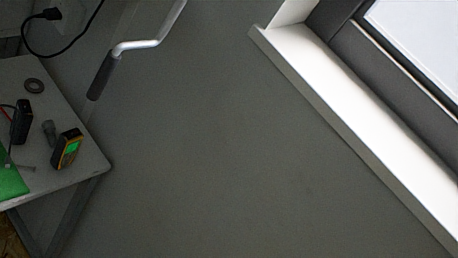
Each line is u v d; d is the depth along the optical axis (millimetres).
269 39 838
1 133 1193
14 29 1403
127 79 1167
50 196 1624
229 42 914
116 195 1331
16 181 1121
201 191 1076
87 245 1524
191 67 1002
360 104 817
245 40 886
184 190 1117
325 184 840
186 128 1059
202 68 980
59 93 1340
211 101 985
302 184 875
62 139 1103
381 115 819
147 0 1047
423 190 735
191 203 1110
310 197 870
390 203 764
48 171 1176
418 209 722
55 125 1268
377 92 850
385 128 800
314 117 823
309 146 844
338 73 852
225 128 976
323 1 879
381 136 782
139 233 1296
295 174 881
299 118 845
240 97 928
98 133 1319
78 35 1178
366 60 849
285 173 896
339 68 863
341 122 776
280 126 878
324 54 874
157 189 1190
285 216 922
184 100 1042
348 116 783
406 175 743
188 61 1004
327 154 823
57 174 1180
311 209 875
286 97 853
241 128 946
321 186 847
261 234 978
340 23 866
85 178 1218
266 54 846
